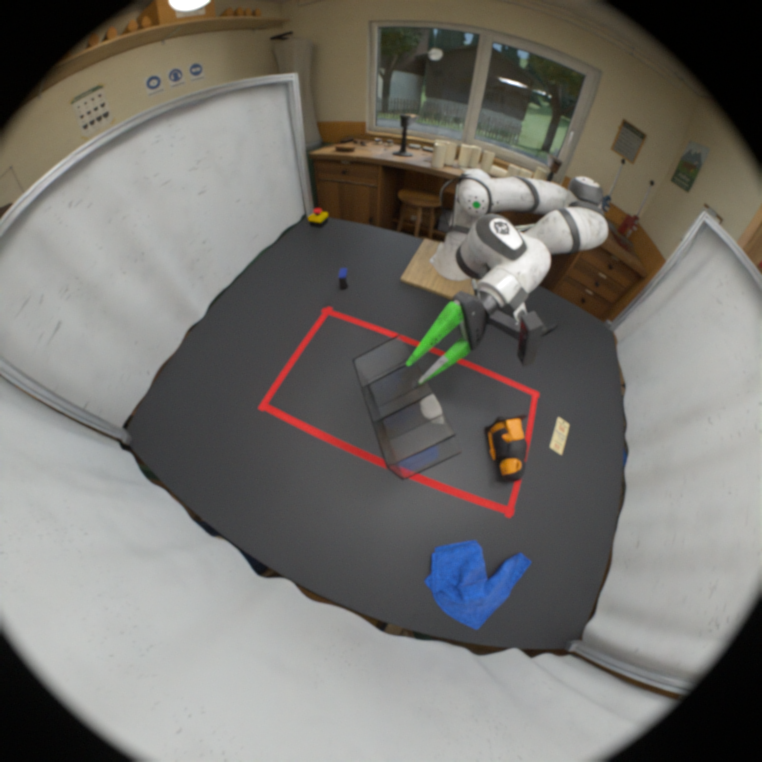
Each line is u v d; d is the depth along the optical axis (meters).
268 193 0.830
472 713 0.140
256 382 0.687
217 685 0.103
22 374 0.209
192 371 0.701
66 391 0.370
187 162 0.452
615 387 0.697
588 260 1.199
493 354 0.742
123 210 0.355
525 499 0.546
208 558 0.369
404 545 0.508
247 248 0.887
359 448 0.612
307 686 0.165
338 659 0.243
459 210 0.679
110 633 0.077
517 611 0.408
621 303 1.273
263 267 0.917
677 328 0.436
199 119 0.377
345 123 1.503
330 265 0.914
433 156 1.178
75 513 0.180
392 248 0.970
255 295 0.844
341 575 0.474
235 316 0.800
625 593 0.302
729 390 0.198
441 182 1.740
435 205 1.458
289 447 0.608
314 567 0.480
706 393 0.285
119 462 0.472
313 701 0.138
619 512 1.106
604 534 0.473
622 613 0.266
